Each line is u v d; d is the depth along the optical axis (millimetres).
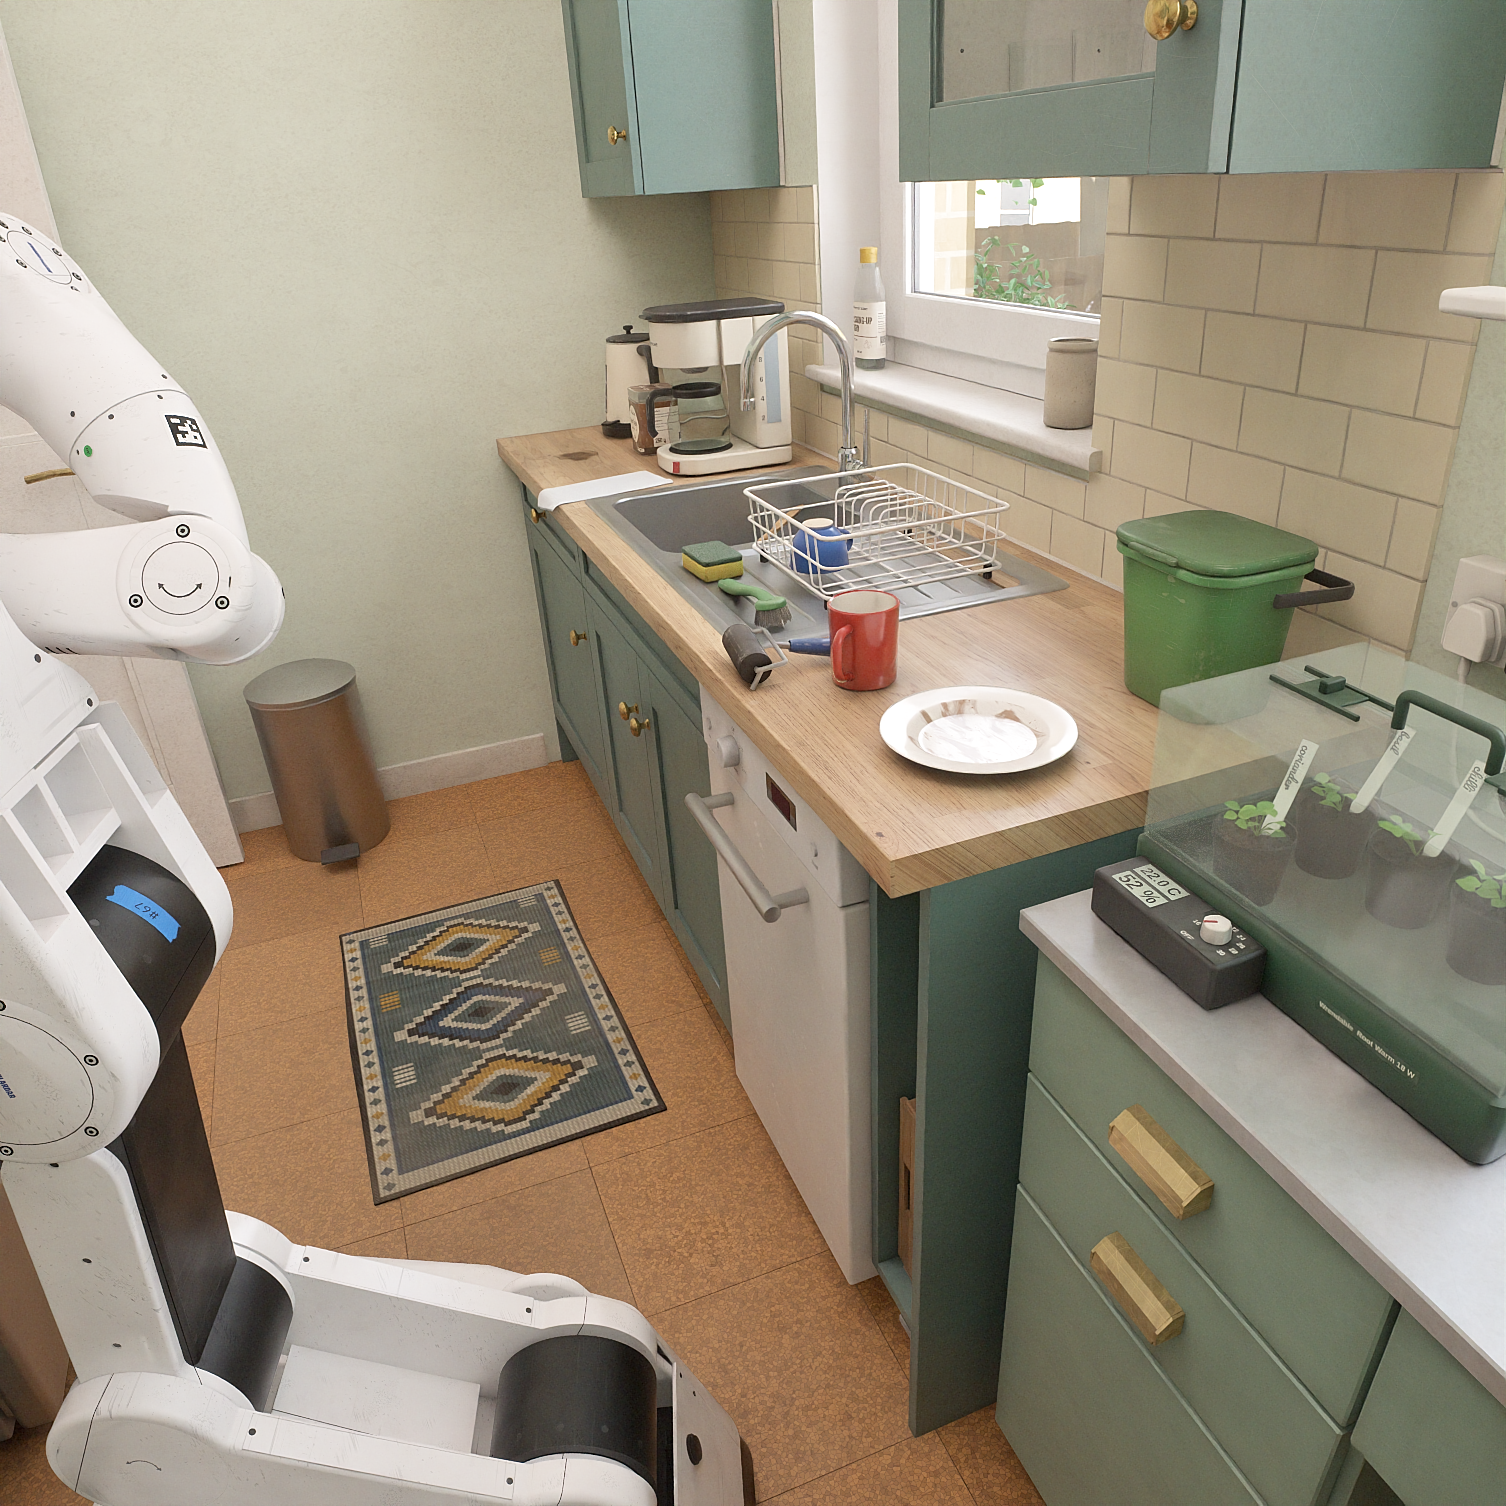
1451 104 858
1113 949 906
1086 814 1017
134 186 2200
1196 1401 882
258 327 2394
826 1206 1489
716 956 1860
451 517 2724
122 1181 749
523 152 2441
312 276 2392
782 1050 1526
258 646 781
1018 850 1004
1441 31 827
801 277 2242
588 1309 1062
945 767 1053
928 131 1141
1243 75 783
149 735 2502
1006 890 1021
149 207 2225
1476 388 973
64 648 721
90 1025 642
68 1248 771
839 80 2030
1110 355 1420
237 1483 861
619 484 2183
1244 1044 800
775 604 1435
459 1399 1059
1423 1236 645
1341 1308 697
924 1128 1123
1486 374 961
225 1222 923
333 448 2557
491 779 3035
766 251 2378
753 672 1275
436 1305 1021
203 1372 860
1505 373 944
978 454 1770
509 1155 1835
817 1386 1455
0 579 692
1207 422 1287
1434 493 1029
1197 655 1103
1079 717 1174
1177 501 1365
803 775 1114
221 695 2696
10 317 703
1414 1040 713
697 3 2029
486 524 2763
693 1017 2129
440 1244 1689
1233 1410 835
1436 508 1030
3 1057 646
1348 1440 733
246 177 2267
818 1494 1328
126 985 679
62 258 766
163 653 746
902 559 1684
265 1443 854
